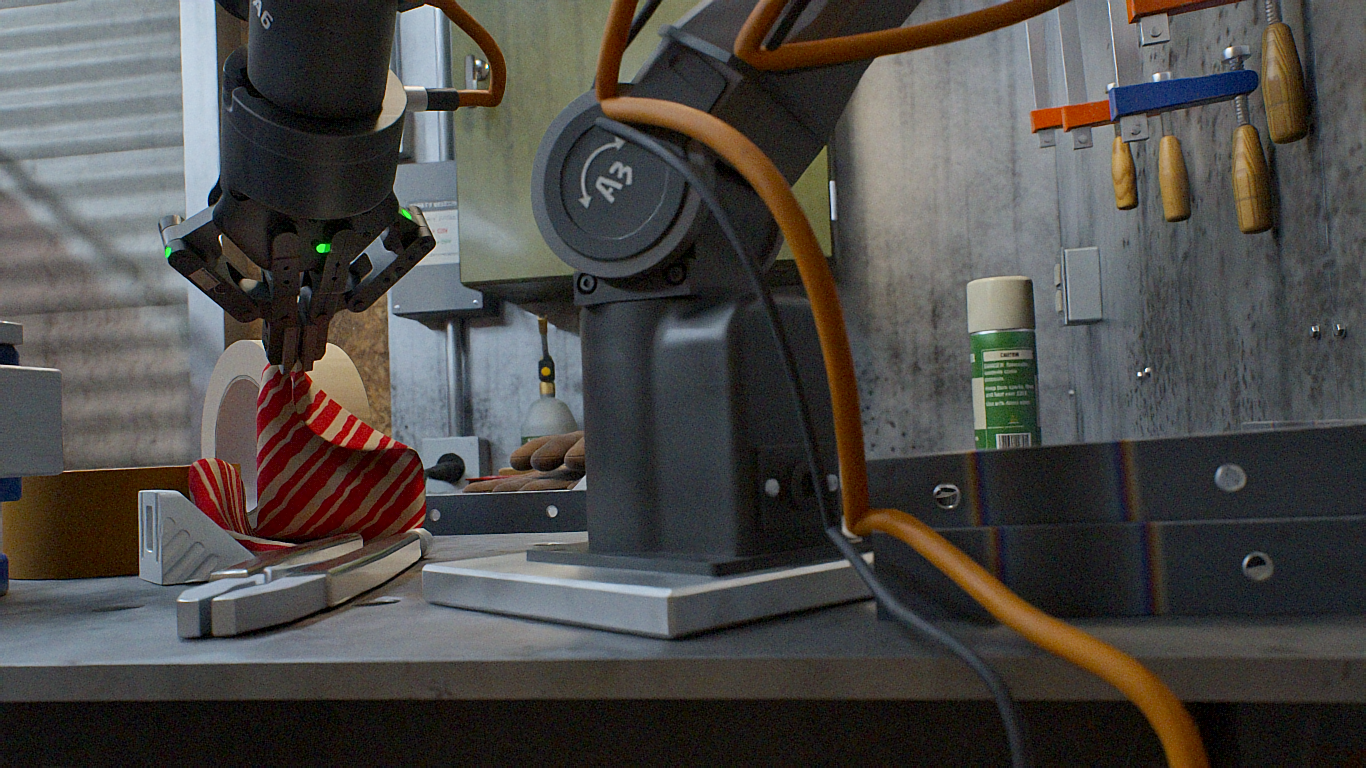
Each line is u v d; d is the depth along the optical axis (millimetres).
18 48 2247
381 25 441
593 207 351
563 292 1925
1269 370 896
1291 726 306
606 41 335
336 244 519
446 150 2058
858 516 317
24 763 403
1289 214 837
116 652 313
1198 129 1058
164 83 2180
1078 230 1715
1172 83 871
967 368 1908
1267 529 296
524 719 370
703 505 336
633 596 300
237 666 289
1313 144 785
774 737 354
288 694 286
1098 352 1603
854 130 1959
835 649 271
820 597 330
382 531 590
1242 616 295
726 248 375
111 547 524
